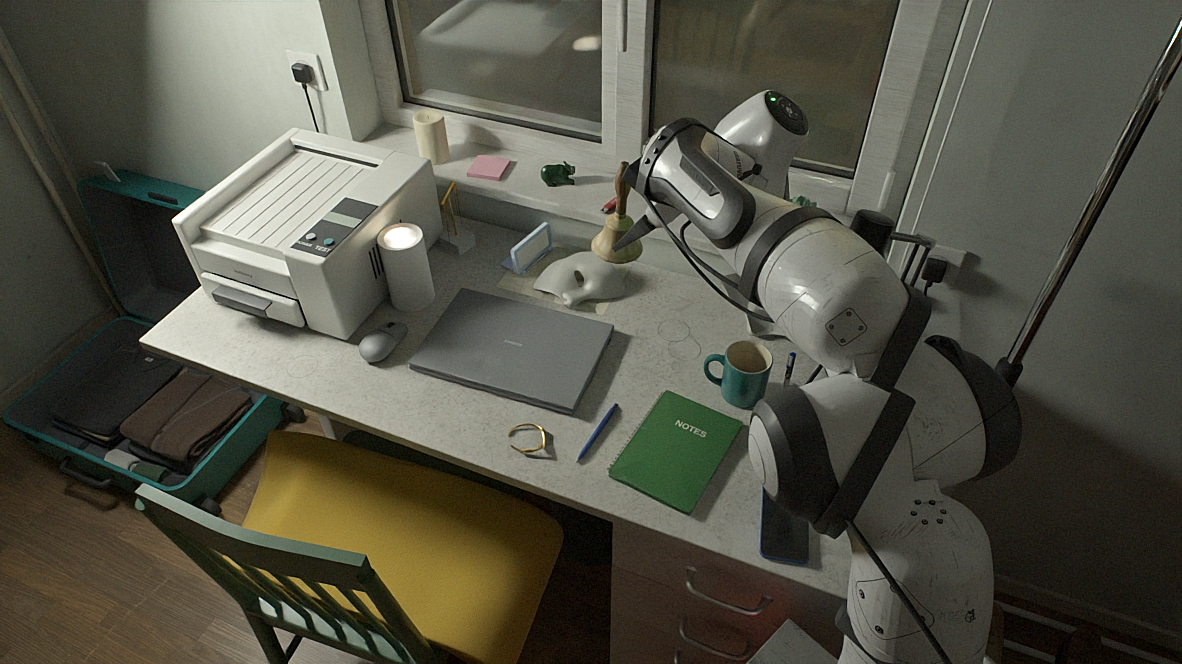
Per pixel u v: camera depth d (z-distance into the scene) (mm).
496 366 1449
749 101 952
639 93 1556
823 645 1289
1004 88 1183
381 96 1867
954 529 584
